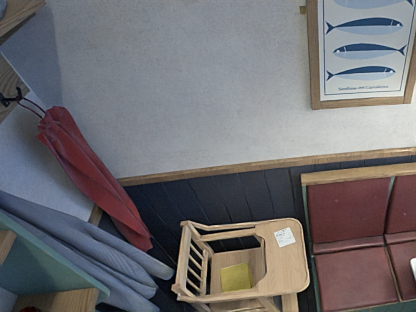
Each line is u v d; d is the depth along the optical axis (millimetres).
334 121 1253
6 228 535
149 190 1347
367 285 1665
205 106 1088
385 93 1169
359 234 1796
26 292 734
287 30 929
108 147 1136
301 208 1656
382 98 1174
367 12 913
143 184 1312
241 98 1092
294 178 1463
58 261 651
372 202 1622
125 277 1040
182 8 818
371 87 1138
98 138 1095
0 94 761
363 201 1605
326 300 1605
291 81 1076
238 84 1046
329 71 1057
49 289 742
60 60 850
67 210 1020
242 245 1845
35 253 613
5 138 793
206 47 921
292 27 924
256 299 1482
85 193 1013
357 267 1730
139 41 863
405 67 1091
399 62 1071
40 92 911
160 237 1639
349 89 1129
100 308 1113
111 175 1147
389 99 1182
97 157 1063
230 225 1482
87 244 900
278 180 1455
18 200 740
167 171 1296
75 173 972
